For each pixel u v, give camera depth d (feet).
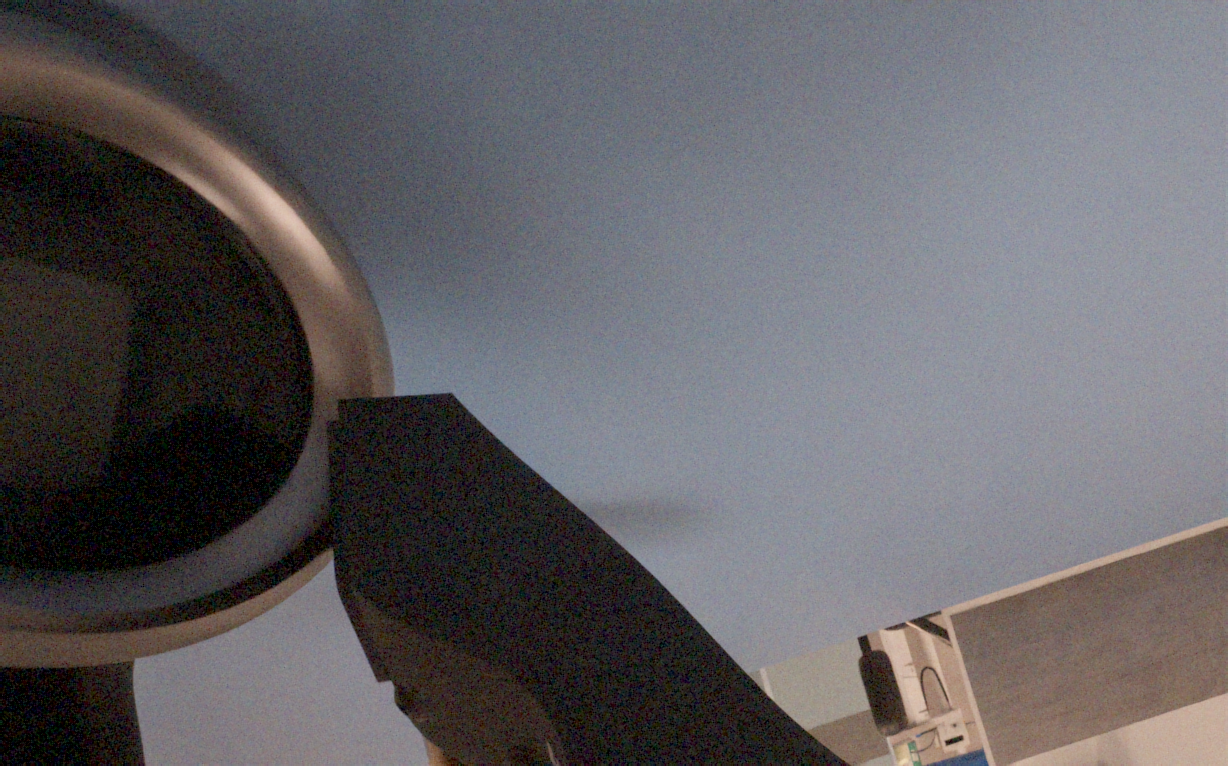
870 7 0.419
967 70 0.477
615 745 0.273
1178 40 0.509
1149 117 0.570
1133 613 3.437
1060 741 3.399
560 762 0.289
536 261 0.523
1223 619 3.430
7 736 0.302
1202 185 0.677
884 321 0.725
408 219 0.464
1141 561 3.454
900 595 2.242
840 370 0.792
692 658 0.294
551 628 0.292
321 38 0.360
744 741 0.281
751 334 0.679
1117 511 2.037
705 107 0.446
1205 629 3.427
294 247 0.339
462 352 0.591
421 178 0.440
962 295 0.724
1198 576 3.445
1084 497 1.741
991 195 0.597
